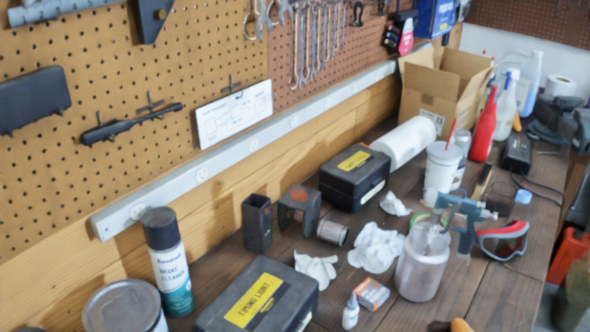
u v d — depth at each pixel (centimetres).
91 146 62.3
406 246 79.7
